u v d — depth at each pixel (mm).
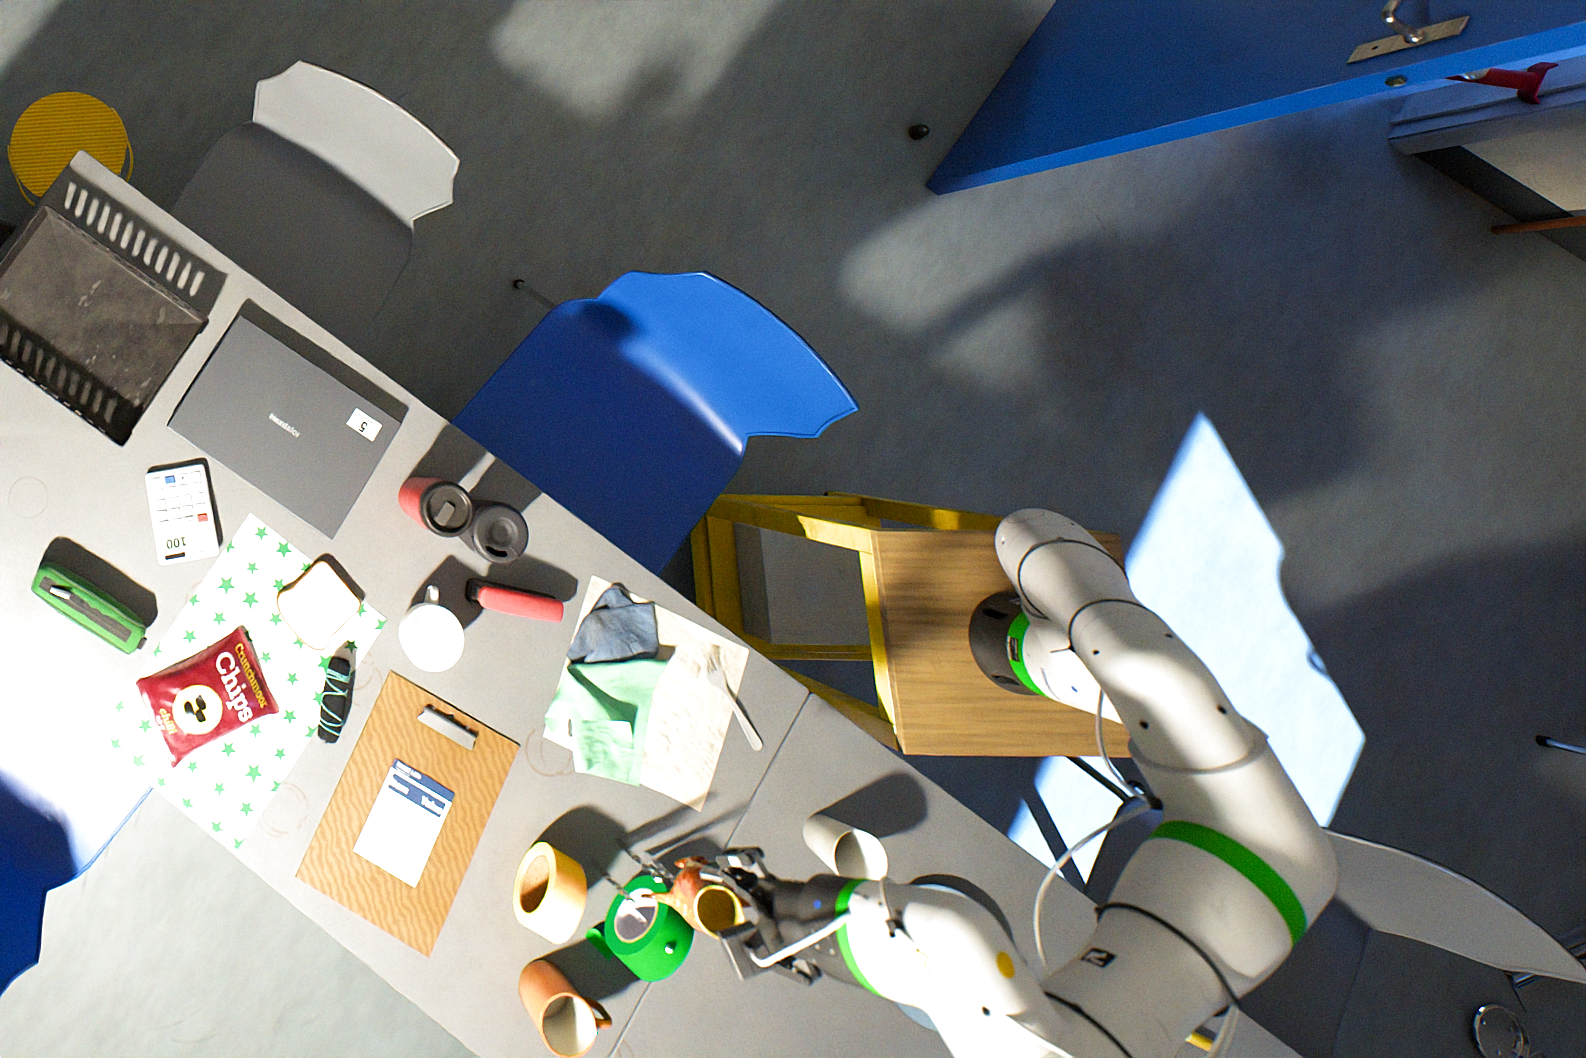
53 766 1878
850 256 2578
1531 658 2402
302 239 2106
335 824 1613
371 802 1621
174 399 1754
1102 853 1861
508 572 1704
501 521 1599
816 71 2685
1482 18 1566
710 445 2014
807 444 2473
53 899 2225
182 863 2245
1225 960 1041
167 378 1750
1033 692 1638
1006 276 2575
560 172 2610
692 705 1665
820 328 2536
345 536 1711
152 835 2256
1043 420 2498
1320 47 1805
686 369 2015
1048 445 2485
